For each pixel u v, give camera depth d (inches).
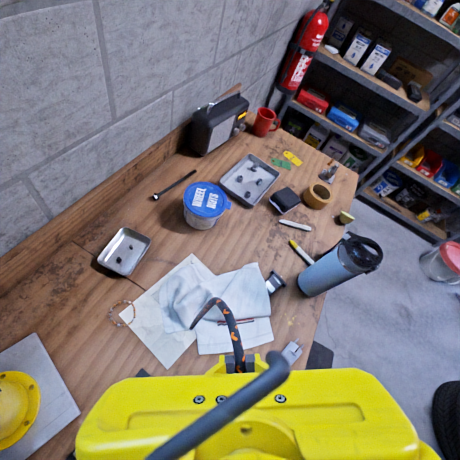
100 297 21.63
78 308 20.72
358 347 63.42
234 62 35.97
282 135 42.70
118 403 6.07
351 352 62.19
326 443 4.66
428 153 81.11
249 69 43.14
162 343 21.01
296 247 29.83
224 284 24.82
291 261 29.15
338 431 4.92
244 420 4.75
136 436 4.62
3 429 13.71
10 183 15.85
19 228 18.44
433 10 54.37
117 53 17.46
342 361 60.33
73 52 14.69
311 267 25.15
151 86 22.72
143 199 28.19
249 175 34.86
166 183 30.29
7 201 16.34
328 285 23.46
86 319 20.46
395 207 90.86
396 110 82.01
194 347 21.54
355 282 74.33
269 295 25.42
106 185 23.75
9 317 19.13
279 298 26.21
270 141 40.78
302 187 36.77
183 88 27.75
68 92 15.84
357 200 95.83
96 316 20.77
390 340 67.03
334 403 5.77
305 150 42.17
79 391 17.94
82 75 16.04
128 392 6.51
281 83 61.19
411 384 61.95
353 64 69.39
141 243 25.24
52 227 20.25
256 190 33.65
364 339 65.08
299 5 47.87
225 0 25.40
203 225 26.98
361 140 79.58
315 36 52.71
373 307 71.28
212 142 32.46
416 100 66.52
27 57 12.72
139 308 21.98
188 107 31.33
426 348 68.76
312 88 83.57
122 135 22.93
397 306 73.82
